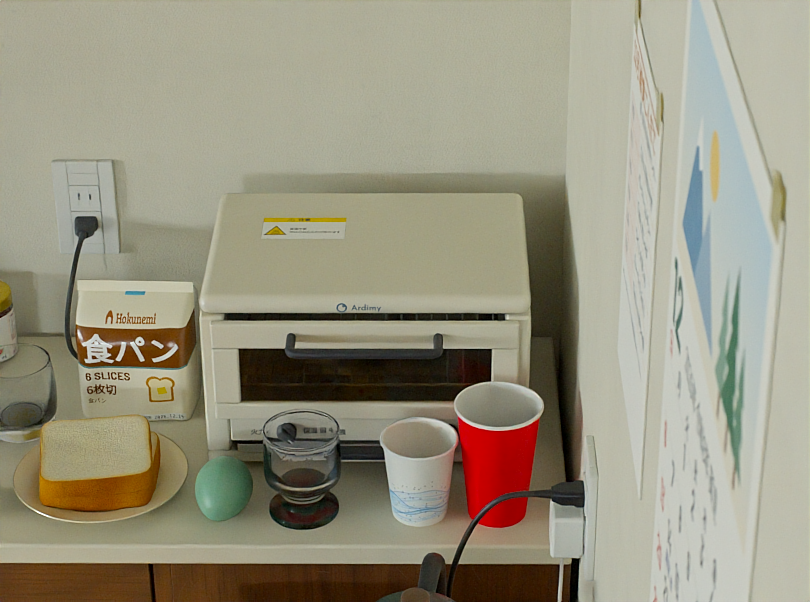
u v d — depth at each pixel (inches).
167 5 90.47
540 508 85.91
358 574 85.14
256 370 88.66
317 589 85.56
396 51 91.39
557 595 85.53
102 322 89.94
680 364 48.89
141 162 94.27
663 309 53.25
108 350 89.89
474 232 88.99
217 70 91.96
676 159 50.36
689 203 47.15
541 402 83.25
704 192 44.49
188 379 90.96
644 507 58.13
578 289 85.55
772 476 35.87
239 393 85.92
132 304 90.49
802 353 32.92
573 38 88.79
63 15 90.78
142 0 90.38
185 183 94.76
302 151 93.87
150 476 85.15
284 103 92.71
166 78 92.19
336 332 84.36
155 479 86.77
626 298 62.93
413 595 72.96
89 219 94.94
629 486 62.69
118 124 93.34
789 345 34.14
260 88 92.36
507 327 84.12
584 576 77.15
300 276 85.73
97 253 96.27
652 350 55.98
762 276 36.53
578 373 85.52
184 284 90.79
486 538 84.13
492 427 81.69
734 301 39.98
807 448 32.47
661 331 53.72
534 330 98.35
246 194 92.31
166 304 90.45
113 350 89.88
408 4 90.29
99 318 90.03
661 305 53.72
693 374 46.40
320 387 92.11
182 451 88.49
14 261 96.91
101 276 97.24
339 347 84.72
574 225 88.08
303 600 85.85
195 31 91.06
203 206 95.34
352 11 90.49
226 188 94.86
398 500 84.49
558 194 94.76
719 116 42.13
